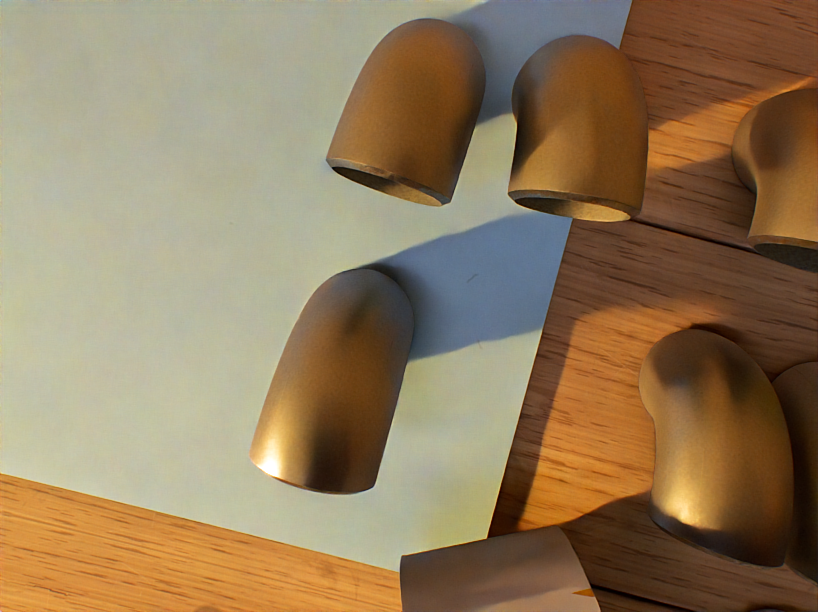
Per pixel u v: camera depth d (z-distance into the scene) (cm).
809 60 26.8
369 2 26.2
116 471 26.9
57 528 27.3
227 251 26.6
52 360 26.7
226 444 26.9
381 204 26.6
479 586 20.2
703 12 26.7
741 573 27.6
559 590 19.6
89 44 26.2
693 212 27.0
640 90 21.7
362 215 26.6
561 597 19.4
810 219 20.7
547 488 27.4
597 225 27.0
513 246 26.7
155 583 27.5
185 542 27.4
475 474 27.0
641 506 27.5
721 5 26.7
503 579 20.3
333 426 20.3
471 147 26.5
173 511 27.0
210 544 27.4
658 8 26.6
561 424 27.3
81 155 26.4
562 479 27.4
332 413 20.4
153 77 26.3
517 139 21.9
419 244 26.6
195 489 27.0
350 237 26.6
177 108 26.4
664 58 26.7
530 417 27.3
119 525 27.3
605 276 27.1
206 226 26.5
